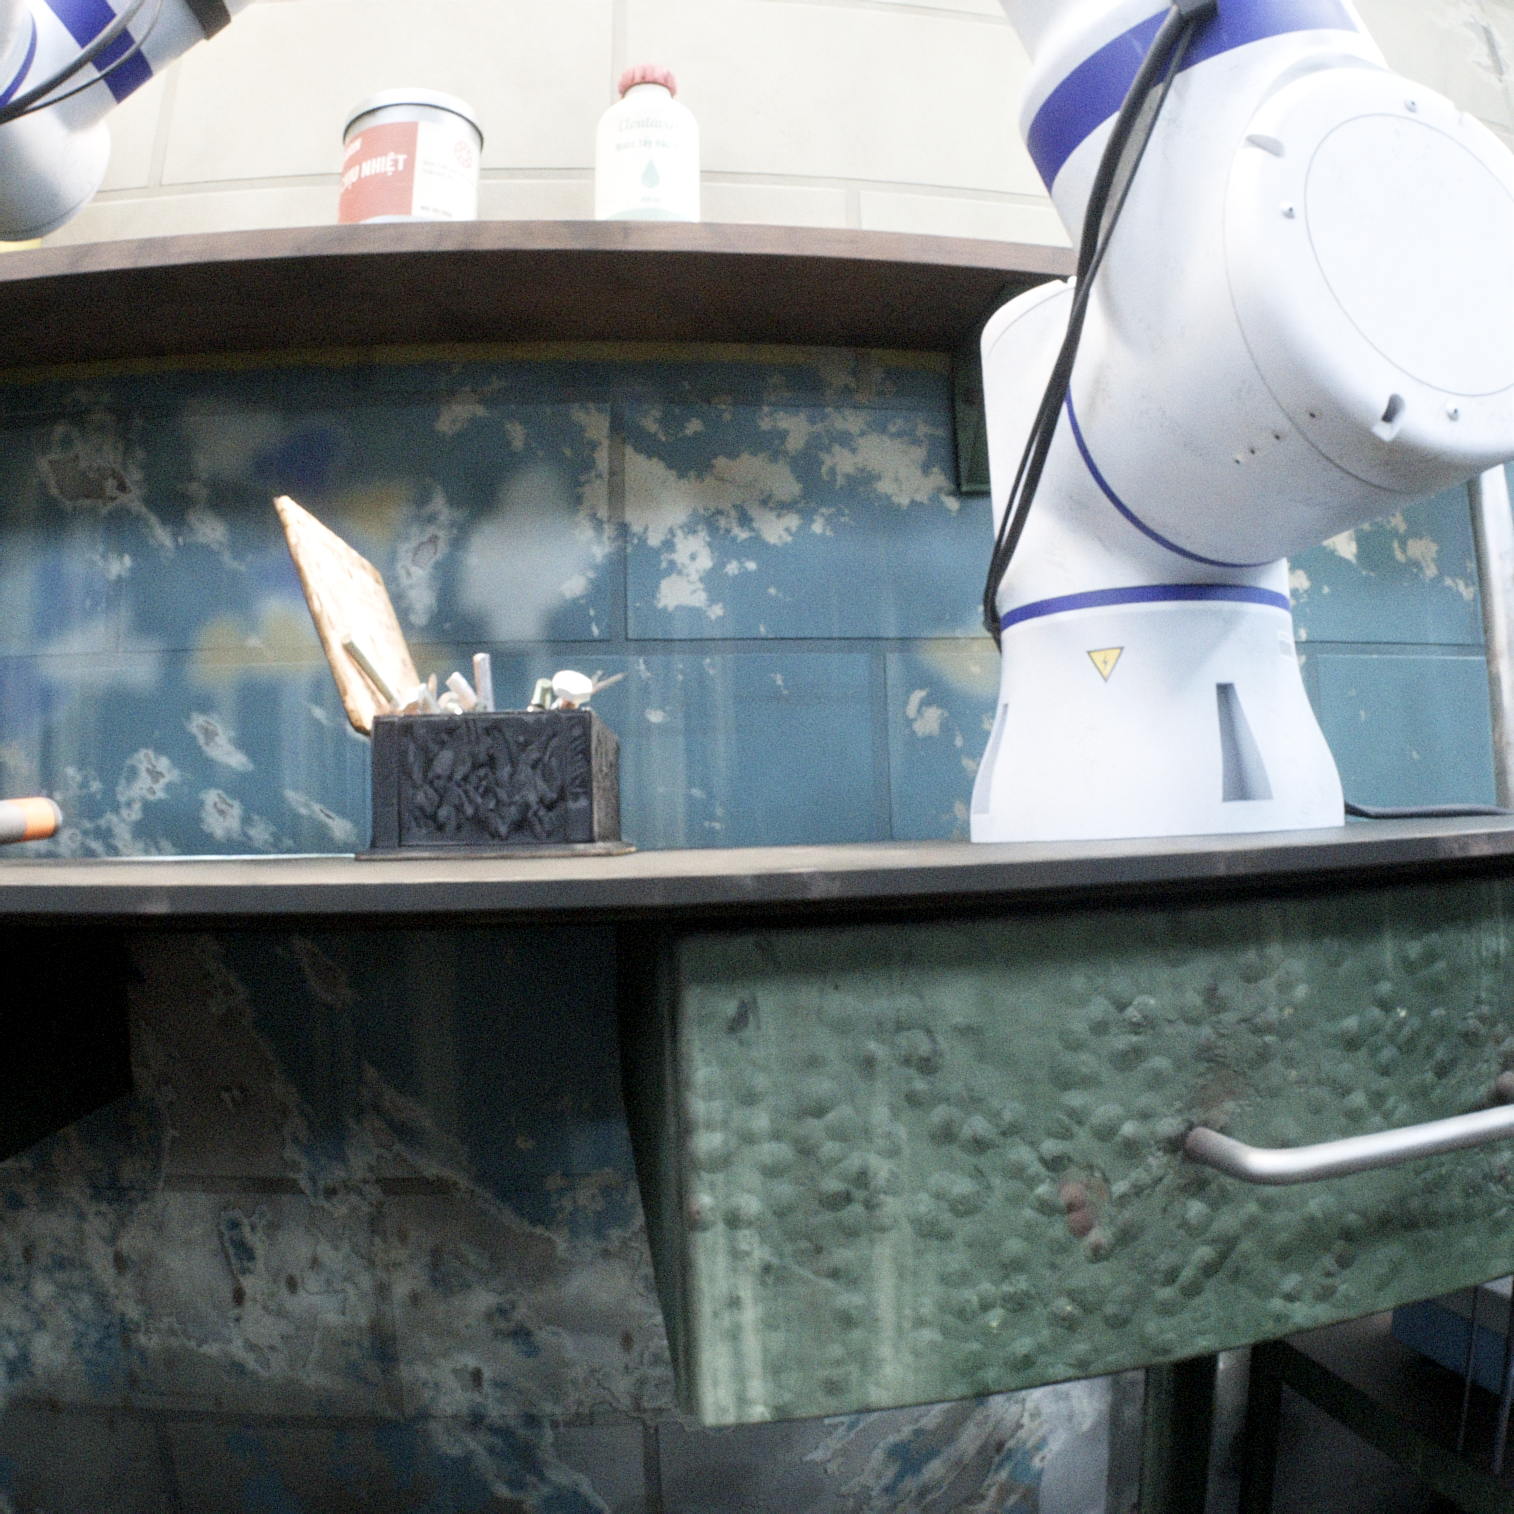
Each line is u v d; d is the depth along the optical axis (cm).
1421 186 36.6
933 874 29.4
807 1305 30.2
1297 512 44.0
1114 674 55.7
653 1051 37.4
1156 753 53.5
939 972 31.4
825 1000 30.9
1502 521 91.6
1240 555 50.8
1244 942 32.8
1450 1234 33.3
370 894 27.3
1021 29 45.9
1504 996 34.2
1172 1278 31.8
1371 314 35.8
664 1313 37.3
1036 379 57.4
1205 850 30.5
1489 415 36.2
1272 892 35.0
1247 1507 89.5
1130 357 45.6
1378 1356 81.2
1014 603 61.2
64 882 26.2
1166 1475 87.7
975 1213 31.1
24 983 58.5
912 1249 30.7
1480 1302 68.1
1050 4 43.0
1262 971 32.9
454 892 27.6
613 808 68.4
